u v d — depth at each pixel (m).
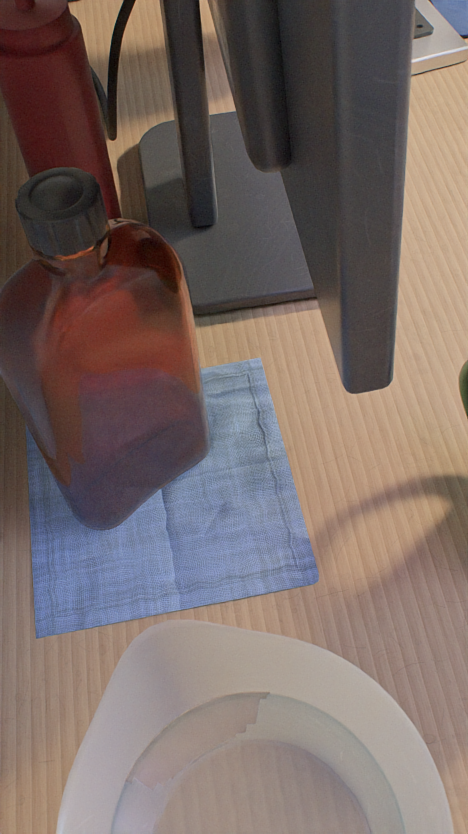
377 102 0.232
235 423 0.482
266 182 0.582
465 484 0.451
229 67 0.365
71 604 0.424
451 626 0.407
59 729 0.389
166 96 0.670
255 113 0.348
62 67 0.440
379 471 0.459
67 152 0.481
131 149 0.634
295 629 0.410
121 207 0.596
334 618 0.412
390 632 0.407
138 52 0.708
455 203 0.579
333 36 0.216
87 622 0.418
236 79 0.343
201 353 0.515
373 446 0.469
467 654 0.398
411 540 0.434
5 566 0.439
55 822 0.366
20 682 0.403
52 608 0.423
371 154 0.247
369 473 0.459
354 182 0.256
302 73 0.282
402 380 0.494
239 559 0.433
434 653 0.400
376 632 0.407
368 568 0.427
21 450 0.481
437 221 0.569
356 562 0.429
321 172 0.287
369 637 0.406
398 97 0.232
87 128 0.479
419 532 0.436
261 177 0.585
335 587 0.422
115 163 0.625
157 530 0.445
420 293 0.532
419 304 0.527
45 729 0.390
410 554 0.430
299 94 0.301
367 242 0.279
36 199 0.288
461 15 0.705
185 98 0.470
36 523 0.451
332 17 0.212
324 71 0.237
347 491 0.453
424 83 0.660
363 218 0.270
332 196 0.273
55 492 0.462
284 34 0.308
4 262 0.571
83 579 0.431
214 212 0.548
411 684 0.392
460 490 0.449
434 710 0.384
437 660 0.398
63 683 0.402
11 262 0.571
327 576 0.425
